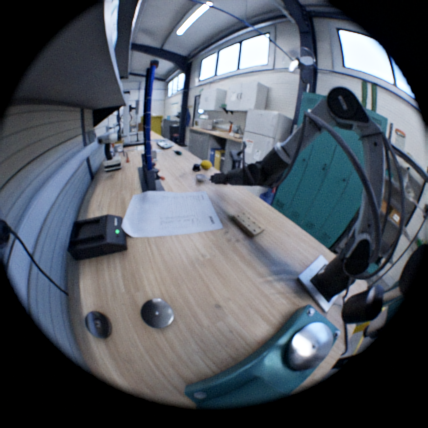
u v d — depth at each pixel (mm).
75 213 386
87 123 581
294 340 79
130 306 152
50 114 166
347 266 133
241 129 2618
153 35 2058
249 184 319
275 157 255
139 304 162
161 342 106
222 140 3139
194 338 125
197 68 3523
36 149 133
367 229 116
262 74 1868
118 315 126
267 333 129
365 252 105
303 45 817
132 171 644
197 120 3443
